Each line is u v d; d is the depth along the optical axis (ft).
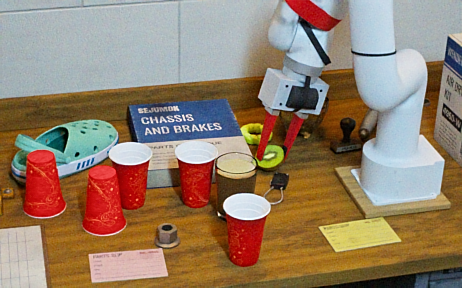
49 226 6.099
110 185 5.928
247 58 7.440
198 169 6.145
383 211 6.275
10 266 5.710
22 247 5.874
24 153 6.604
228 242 5.787
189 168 6.147
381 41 5.673
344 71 7.597
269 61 7.498
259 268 5.788
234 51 7.386
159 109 7.173
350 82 7.645
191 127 6.953
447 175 6.759
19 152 6.563
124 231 6.076
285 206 6.368
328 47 6.381
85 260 5.808
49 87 7.152
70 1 6.893
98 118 7.253
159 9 7.084
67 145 6.543
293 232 6.117
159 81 7.347
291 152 6.970
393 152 6.291
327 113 7.495
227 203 5.747
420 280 6.125
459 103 6.779
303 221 6.225
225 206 5.718
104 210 5.974
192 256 5.872
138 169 6.118
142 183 6.204
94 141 6.681
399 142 6.252
